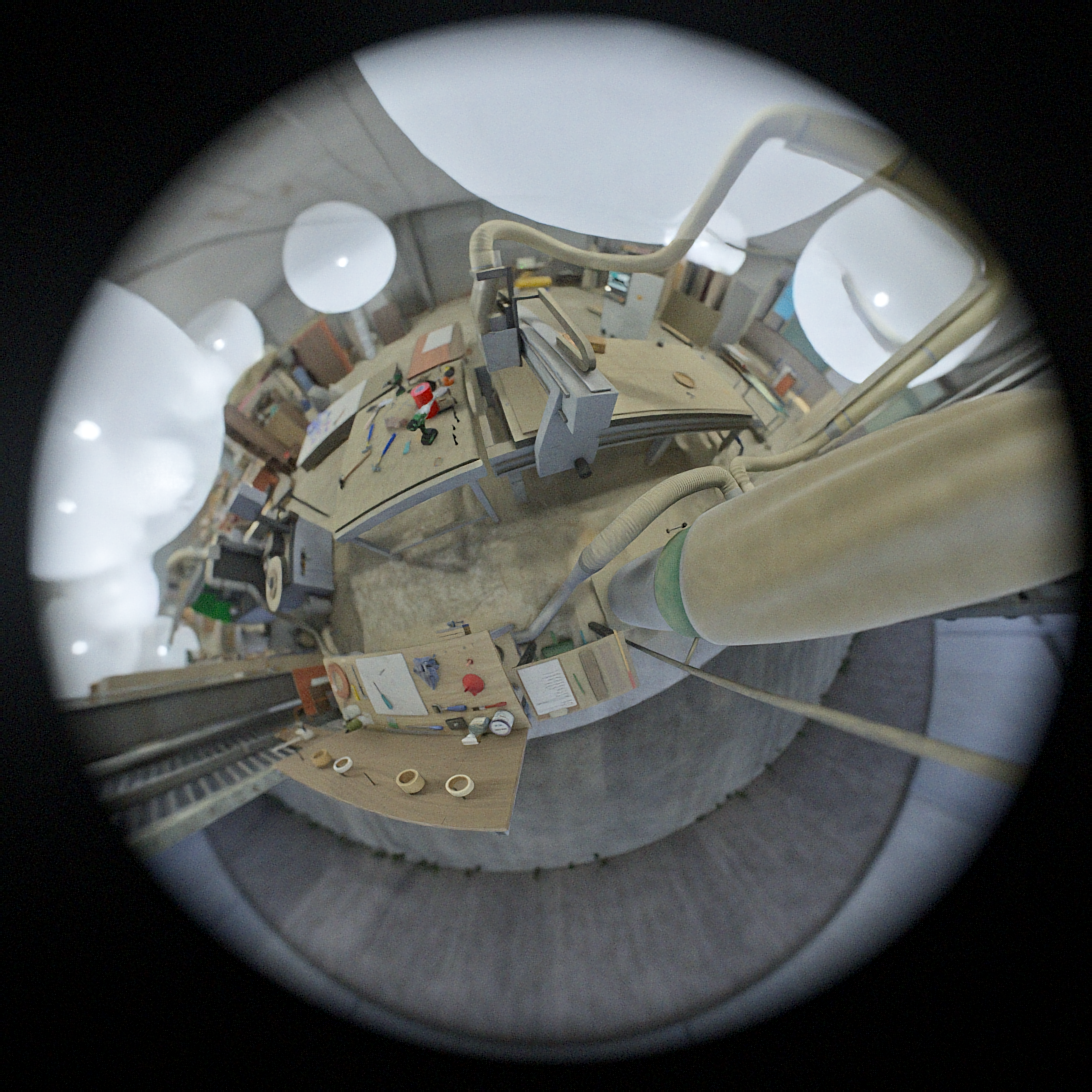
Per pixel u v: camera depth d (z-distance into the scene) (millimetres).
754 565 354
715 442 2438
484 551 1987
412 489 1182
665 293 3269
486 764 545
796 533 245
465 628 1048
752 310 2586
